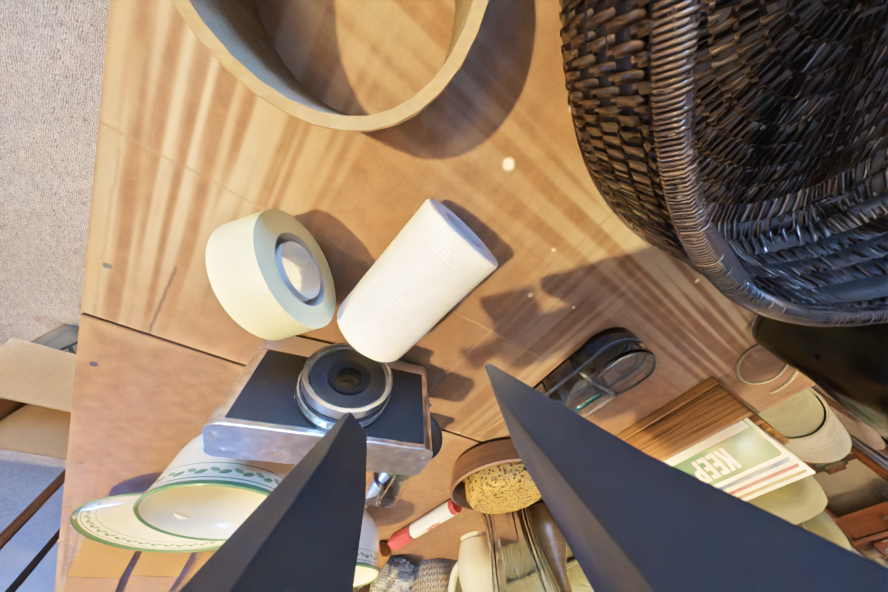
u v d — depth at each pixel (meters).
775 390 0.275
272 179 0.125
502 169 0.133
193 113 0.109
